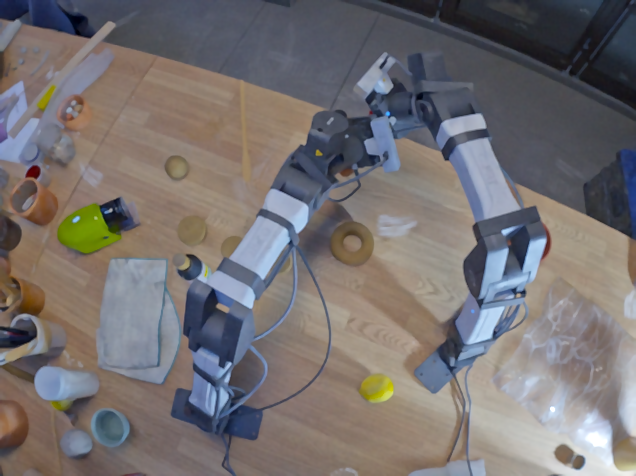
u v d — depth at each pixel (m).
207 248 1.019
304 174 0.688
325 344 0.953
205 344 0.622
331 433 0.901
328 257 1.005
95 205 0.948
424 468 0.873
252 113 1.113
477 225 0.547
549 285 0.971
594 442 0.864
